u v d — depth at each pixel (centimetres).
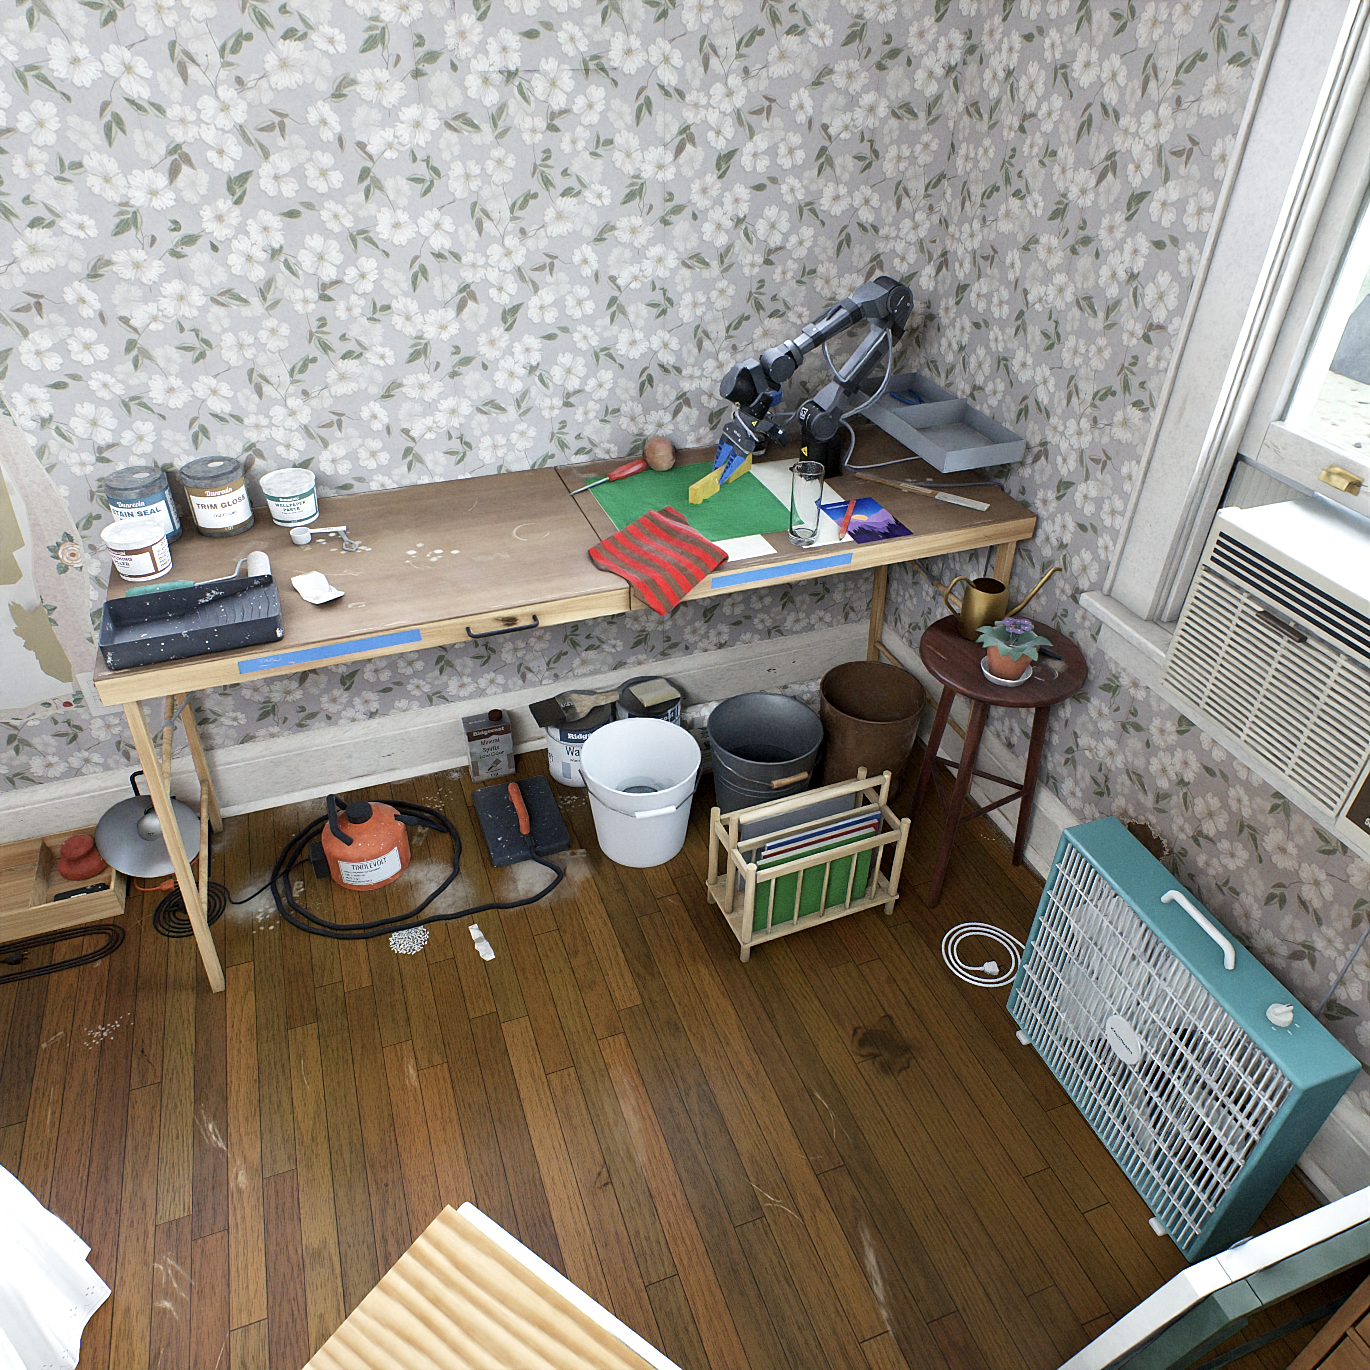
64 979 210.8
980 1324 160.1
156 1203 173.8
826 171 216.2
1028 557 225.1
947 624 214.1
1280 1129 143.2
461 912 225.1
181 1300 161.5
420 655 247.8
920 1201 175.7
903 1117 188.3
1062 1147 184.0
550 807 250.6
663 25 190.1
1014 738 243.5
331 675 242.3
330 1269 165.5
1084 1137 185.6
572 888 232.9
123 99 168.5
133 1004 206.1
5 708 219.1
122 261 181.1
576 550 196.6
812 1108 189.5
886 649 284.1
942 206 229.4
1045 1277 165.9
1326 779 147.3
